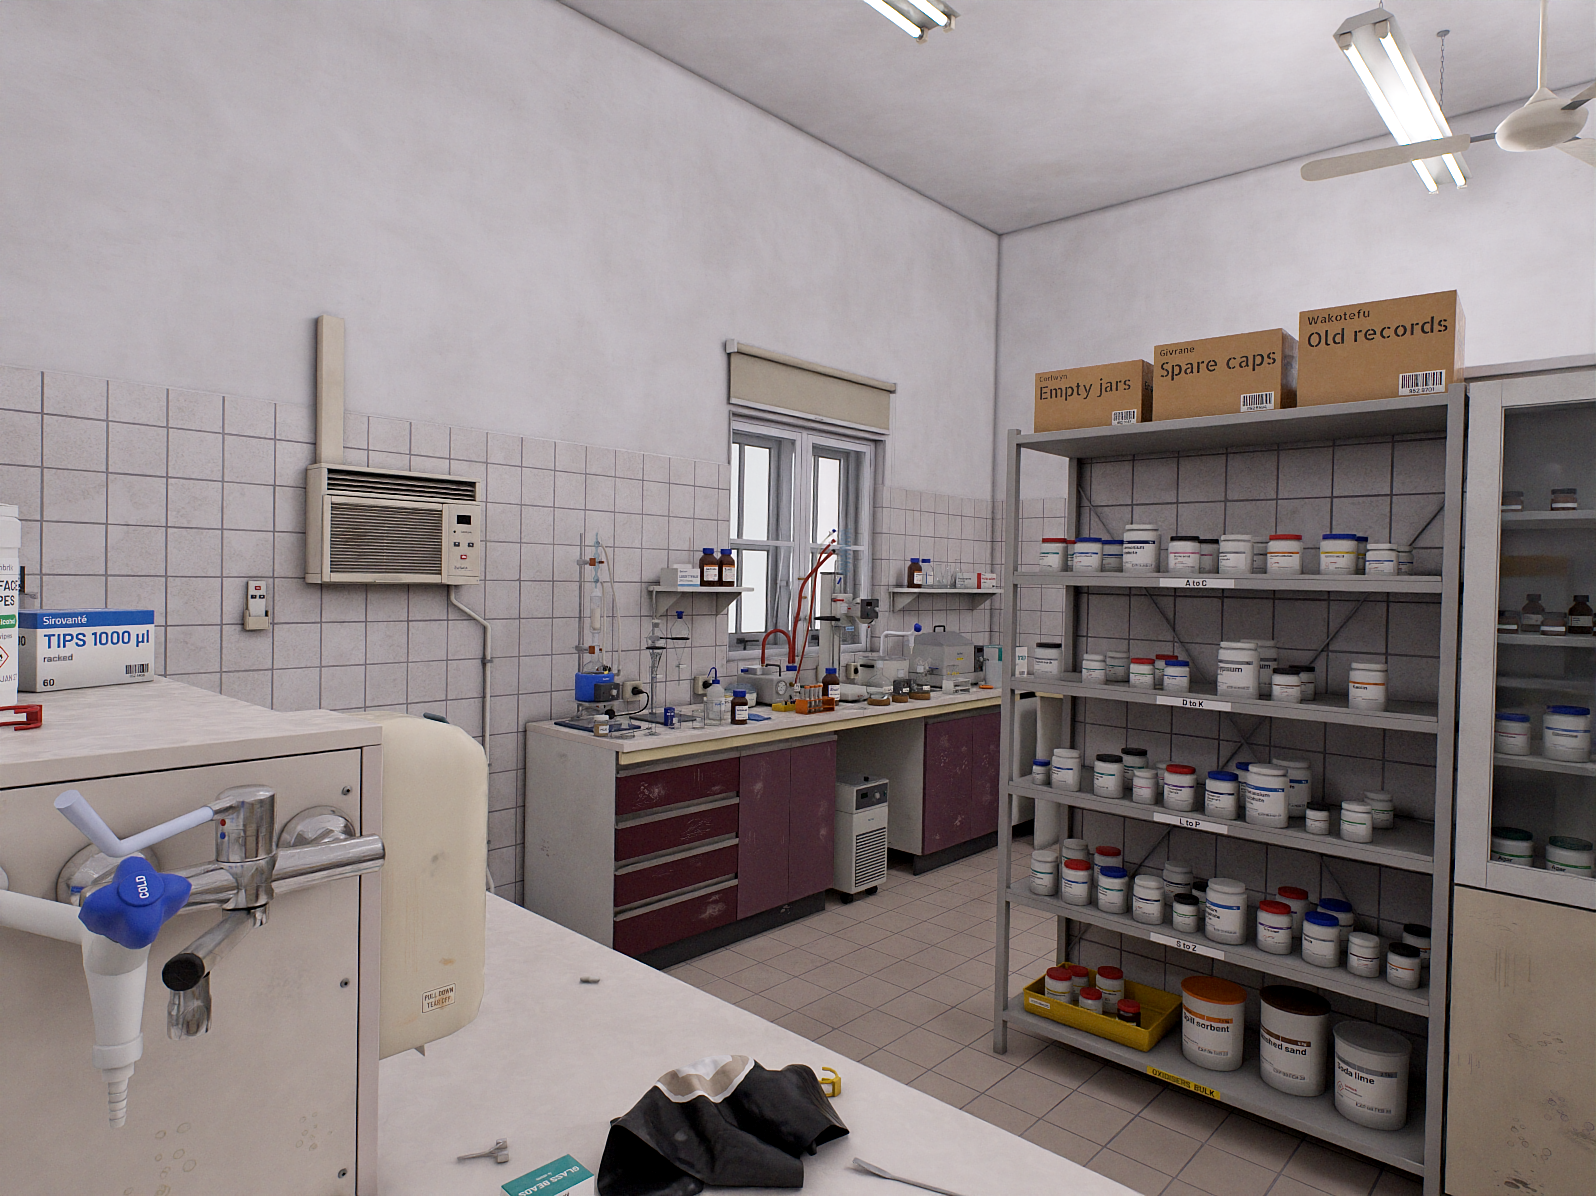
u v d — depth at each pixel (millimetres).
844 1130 1026
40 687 1054
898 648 5619
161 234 2860
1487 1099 2165
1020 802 5486
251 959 809
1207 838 3021
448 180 3517
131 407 2809
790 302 4877
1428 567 2620
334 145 3218
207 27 2934
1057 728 5482
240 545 3032
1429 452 2619
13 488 2615
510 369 3722
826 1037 3108
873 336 5383
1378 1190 2374
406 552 3284
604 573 4065
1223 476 2989
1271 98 4486
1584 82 4291
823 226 5048
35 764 698
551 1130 1023
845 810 4358
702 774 3676
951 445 5987
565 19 3863
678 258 4328
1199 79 4330
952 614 6030
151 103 2833
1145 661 2766
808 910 4227
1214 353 2644
